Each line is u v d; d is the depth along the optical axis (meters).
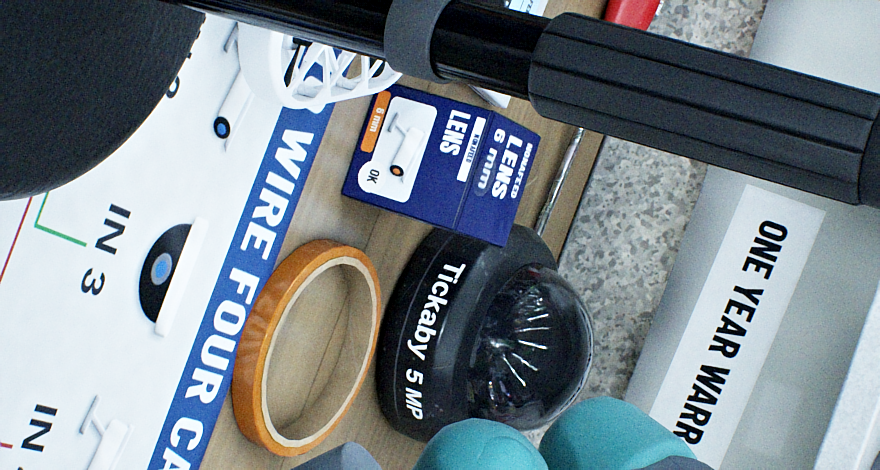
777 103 0.404
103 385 0.634
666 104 0.416
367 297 0.764
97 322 0.621
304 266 0.711
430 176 0.723
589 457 0.291
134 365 0.647
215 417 0.704
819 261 0.900
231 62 0.646
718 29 0.972
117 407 0.645
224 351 0.697
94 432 0.637
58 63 0.509
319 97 0.644
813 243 0.904
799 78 0.408
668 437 0.291
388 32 0.451
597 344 0.955
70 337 0.610
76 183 0.589
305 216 0.722
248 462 0.737
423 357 0.792
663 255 0.953
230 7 0.478
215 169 0.656
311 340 0.754
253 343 0.701
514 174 0.747
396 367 0.800
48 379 0.605
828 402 0.881
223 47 0.639
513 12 0.444
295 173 0.705
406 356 0.796
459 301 0.790
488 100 0.822
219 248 0.673
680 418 0.909
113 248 0.617
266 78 0.617
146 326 0.647
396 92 0.735
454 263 0.799
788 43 0.935
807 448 0.880
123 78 0.541
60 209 0.586
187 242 0.654
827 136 0.398
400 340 0.797
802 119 0.401
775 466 0.884
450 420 0.805
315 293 0.746
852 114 0.398
